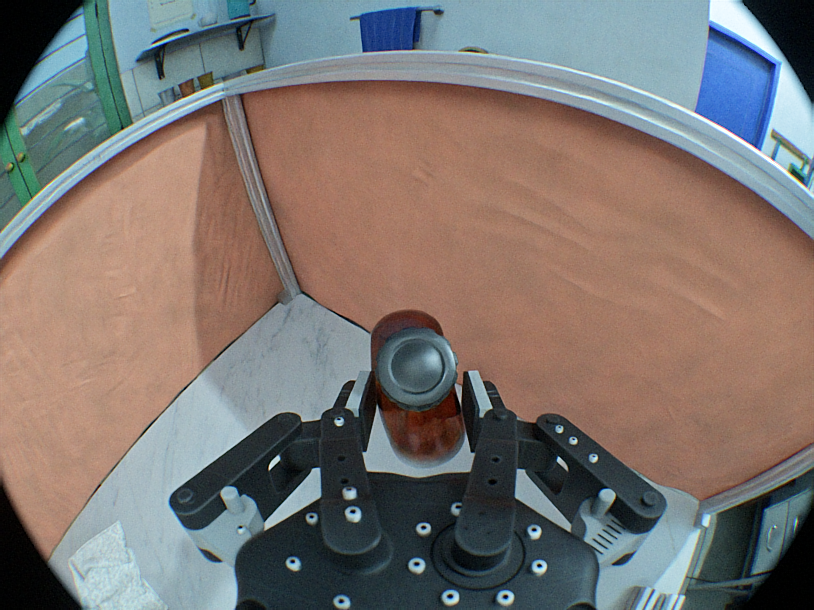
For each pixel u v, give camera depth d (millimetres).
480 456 78
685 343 260
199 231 524
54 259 266
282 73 312
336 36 791
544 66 172
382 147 359
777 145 831
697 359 259
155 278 475
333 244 579
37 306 248
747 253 162
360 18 654
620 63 455
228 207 562
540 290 362
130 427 490
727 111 1095
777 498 563
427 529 59
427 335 121
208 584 325
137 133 309
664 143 172
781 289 145
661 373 305
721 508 295
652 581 288
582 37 464
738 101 970
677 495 395
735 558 562
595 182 238
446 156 318
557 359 409
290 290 781
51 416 288
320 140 413
